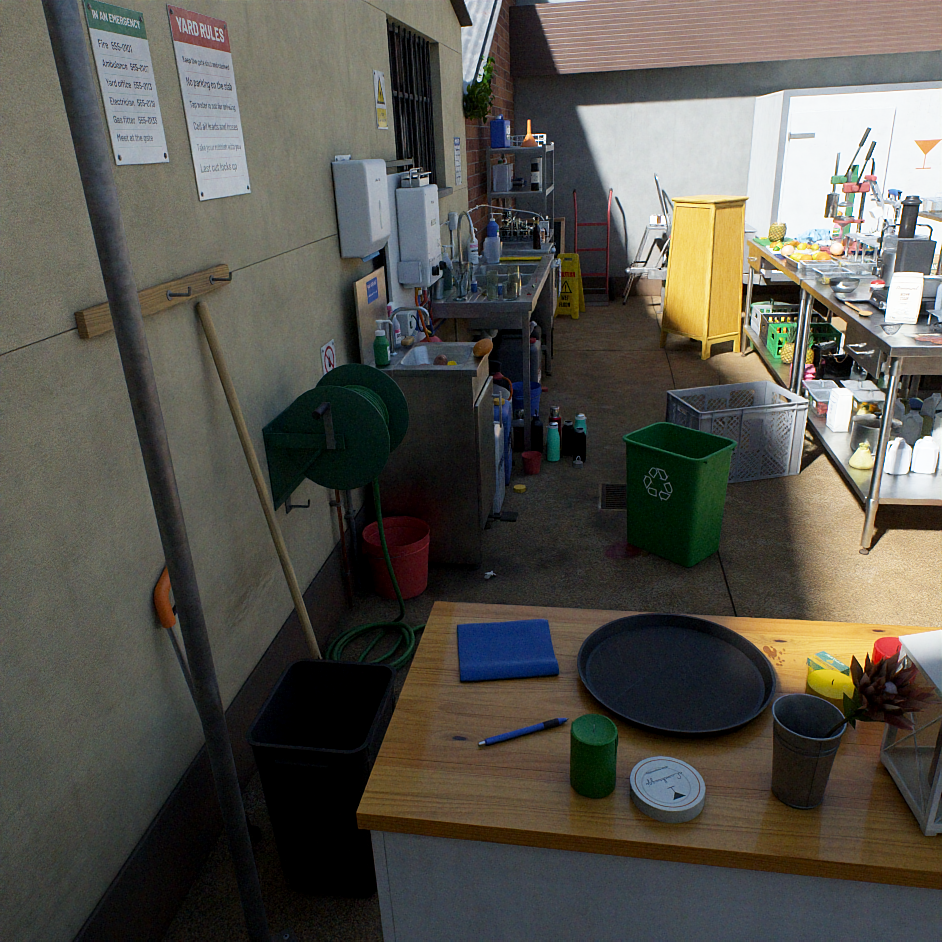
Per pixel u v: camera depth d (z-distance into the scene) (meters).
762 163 7.235
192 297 1.866
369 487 3.406
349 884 1.875
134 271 1.668
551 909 1.036
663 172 8.239
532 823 0.984
